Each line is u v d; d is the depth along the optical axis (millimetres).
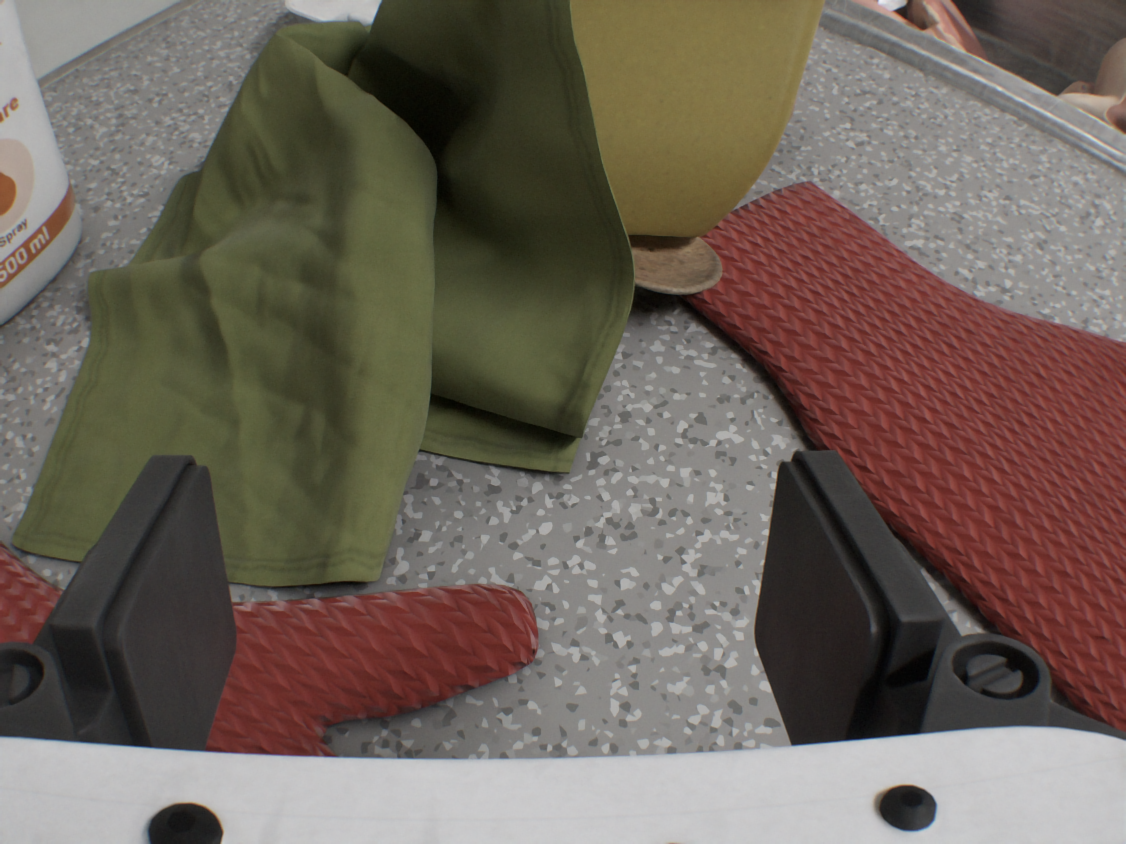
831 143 357
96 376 276
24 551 238
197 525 115
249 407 262
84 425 264
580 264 252
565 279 256
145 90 384
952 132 368
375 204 248
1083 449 253
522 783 54
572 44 214
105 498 248
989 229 327
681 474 257
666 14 232
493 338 252
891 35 415
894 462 251
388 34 265
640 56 239
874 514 107
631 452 262
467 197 271
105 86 389
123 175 343
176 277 274
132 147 355
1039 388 267
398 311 242
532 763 55
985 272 312
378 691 211
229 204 295
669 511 250
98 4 398
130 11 416
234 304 266
